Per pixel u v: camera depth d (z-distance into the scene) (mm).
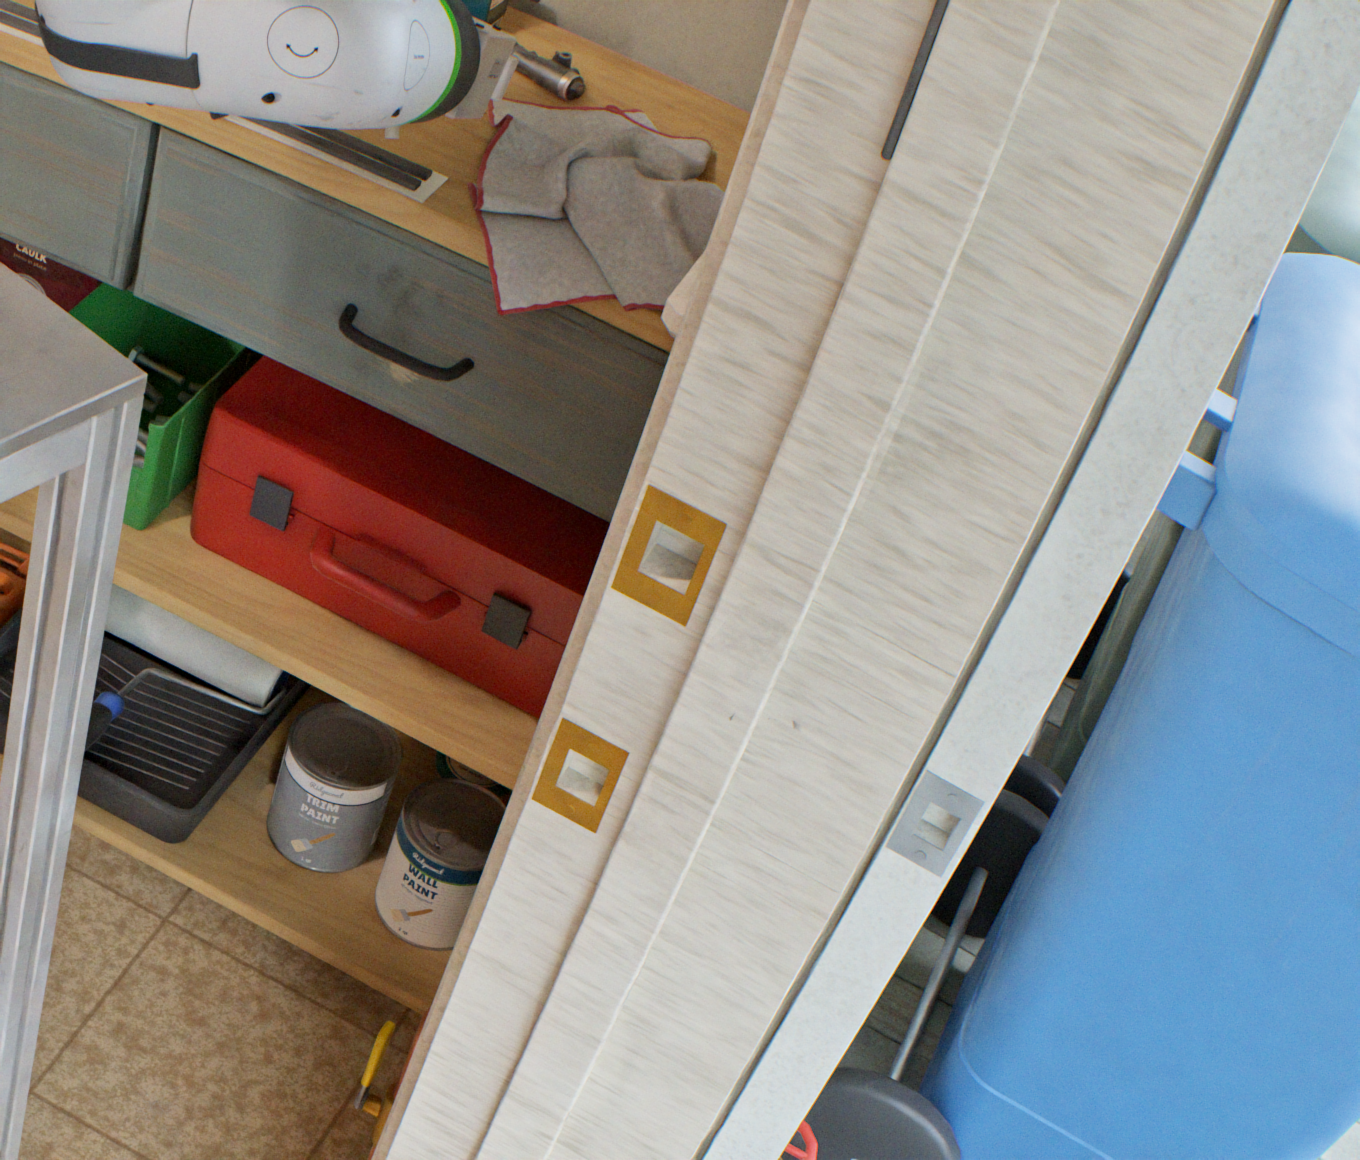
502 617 1848
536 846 1166
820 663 992
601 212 1529
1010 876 2309
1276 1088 1791
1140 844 1705
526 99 1655
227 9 1215
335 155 1557
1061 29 728
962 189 785
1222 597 1514
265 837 2227
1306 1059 1749
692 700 1030
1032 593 933
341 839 2172
